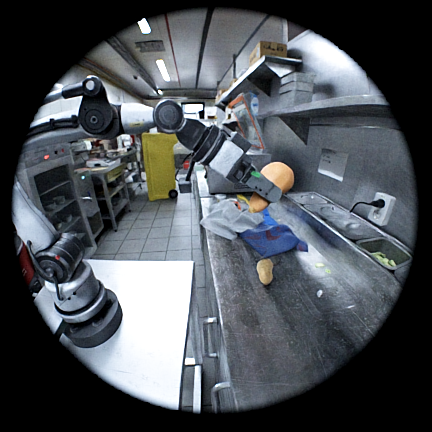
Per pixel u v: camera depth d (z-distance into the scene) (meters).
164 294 0.502
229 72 3.648
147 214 3.023
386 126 0.572
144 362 0.331
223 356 0.483
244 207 0.980
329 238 0.646
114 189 2.591
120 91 4.010
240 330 0.423
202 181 1.724
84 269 0.349
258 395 0.287
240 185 1.341
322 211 0.784
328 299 0.487
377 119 0.609
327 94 0.873
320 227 0.696
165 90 4.908
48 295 0.457
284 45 1.096
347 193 0.820
